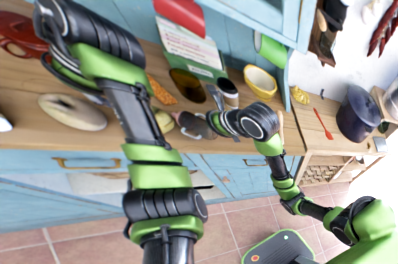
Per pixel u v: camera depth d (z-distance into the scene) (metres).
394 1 0.616
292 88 0.844
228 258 1.144
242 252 1.203
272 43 0.504
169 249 0.269
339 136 1.004
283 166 0.473
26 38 0.355
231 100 0.597
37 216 0.648
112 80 0.255
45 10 0.210
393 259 0.274
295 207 0.553
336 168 1.429
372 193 2.323
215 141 0.584
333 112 1.010
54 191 0.557
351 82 0.957
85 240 0.800
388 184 2.634
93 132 0.418
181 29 0.501
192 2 0.382
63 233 0.767
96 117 0.399
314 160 1.134
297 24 0.431
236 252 1.180
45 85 0.386
